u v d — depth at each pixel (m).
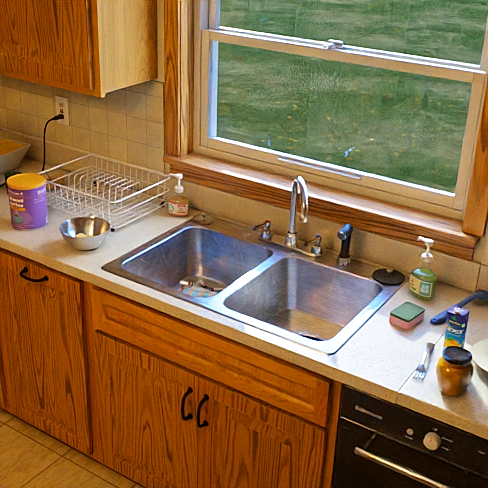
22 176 2.695
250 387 2.195
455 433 1.857
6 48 2.747
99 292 2.435
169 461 2.524
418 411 1.874
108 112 3.001
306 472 2.181
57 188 3.044
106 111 3.005
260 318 2.493
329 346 2.062
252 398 2.218
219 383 2.280
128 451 2.634
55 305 2.591
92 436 2.760
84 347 2.587
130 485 2.828
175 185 2.914
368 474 2.064
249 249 2.649
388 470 2.020
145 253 2.562
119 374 2.519
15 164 3.216
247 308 2.407
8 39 2.718
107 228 2.592
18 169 3.225
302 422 2.127
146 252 2.566
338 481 2.135
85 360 2.610
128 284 2.347
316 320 2.549
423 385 1.918
